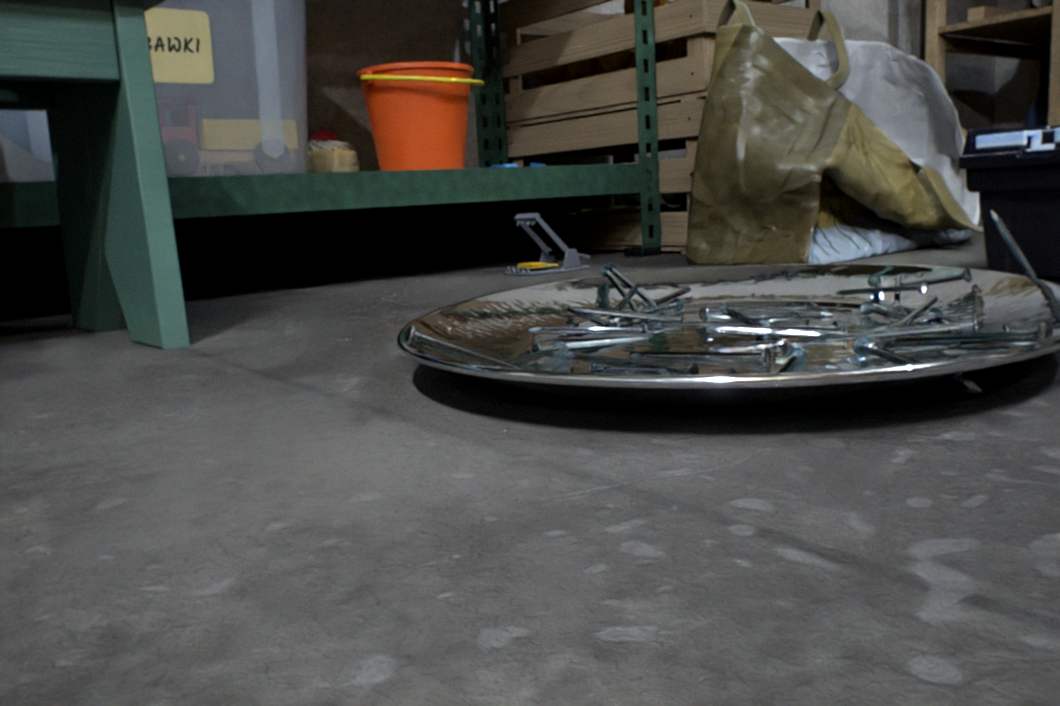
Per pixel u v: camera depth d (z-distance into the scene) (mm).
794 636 187
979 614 192
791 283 717
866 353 409
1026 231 756
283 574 234
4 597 229
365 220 1499
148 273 642
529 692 172
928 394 388
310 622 206
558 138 1484
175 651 195
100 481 326
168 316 645
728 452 319
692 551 234
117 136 647
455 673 180
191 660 191
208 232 1348
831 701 163
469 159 1609
